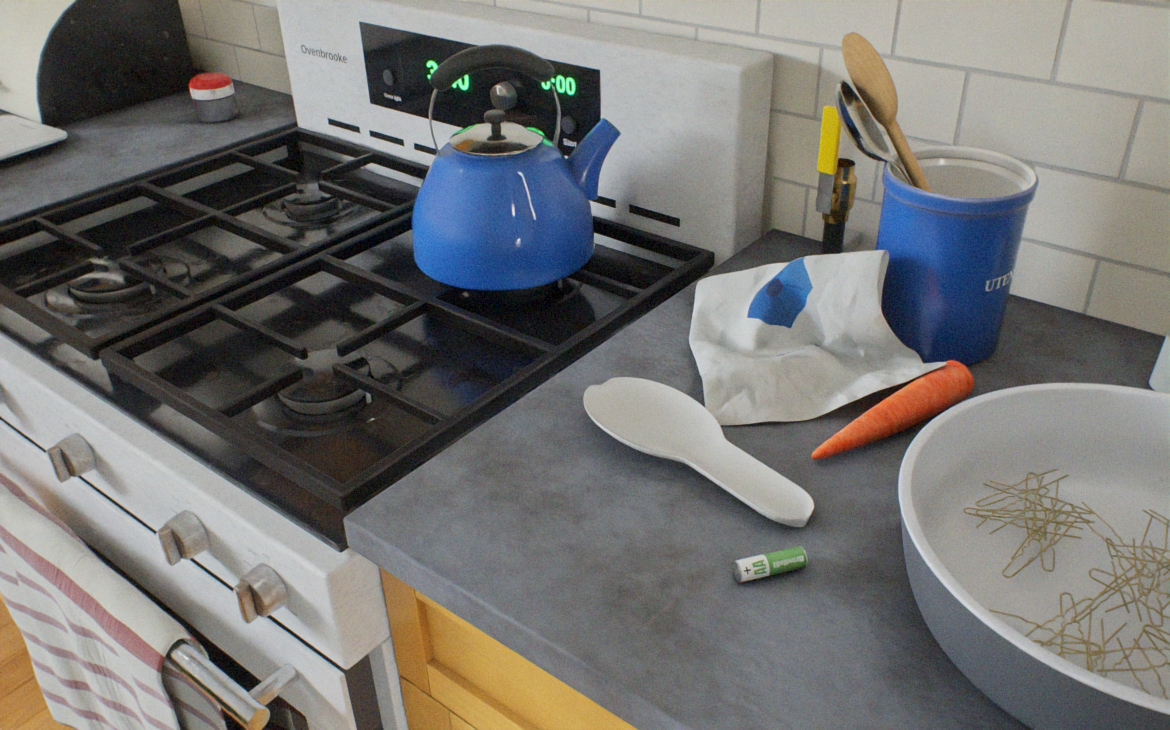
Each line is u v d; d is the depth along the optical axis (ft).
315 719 2.922
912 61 3.184
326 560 2.541
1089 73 2.879
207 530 2.866
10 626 6.251
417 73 4.256
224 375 3.254
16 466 3.798
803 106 3.489
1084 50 2.862
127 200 4.314
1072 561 2.208
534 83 3.867
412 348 3.370
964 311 2.842
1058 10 2.860
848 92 2.918
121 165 4.518
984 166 2.960
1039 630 2.044
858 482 2.515
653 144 3.639
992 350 2.980
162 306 3.661
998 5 2.954
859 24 3.240
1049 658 1.692
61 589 3.172
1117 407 2.369
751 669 2.025
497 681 2.524
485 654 2.502
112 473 3.181
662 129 3.585
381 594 2.680
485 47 3.276
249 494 2.765
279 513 2.693
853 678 2.000
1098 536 2.273
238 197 4.513
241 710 2.714
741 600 2.185
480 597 2.211
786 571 2.239
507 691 2.514
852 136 2.849
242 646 3.050
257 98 5.307
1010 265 2.826
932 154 2.992
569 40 3.677
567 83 3.761
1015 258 2.838
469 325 3.280
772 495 2.448
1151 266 2.999
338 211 4.324
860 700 1.954
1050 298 3.233
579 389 2.898
